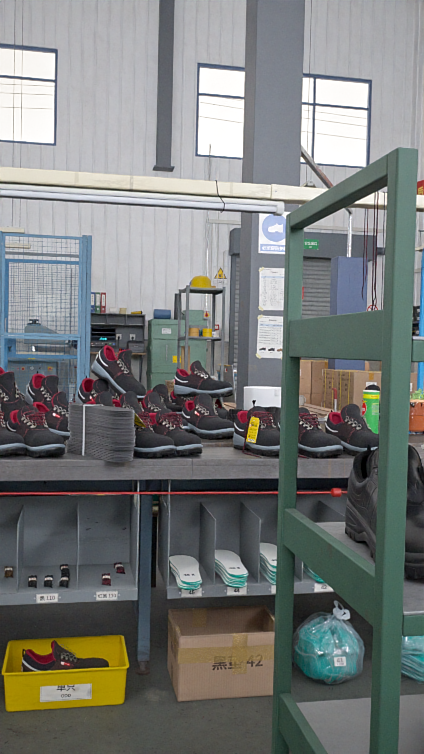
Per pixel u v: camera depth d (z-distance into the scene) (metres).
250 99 5.374
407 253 0.801
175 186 3.018
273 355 5.350
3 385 2.797
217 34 12.144
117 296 11.997
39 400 3.018
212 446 2.556
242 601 3.234
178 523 2.537
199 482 2.544
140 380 12.058
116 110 11.889
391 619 0.815
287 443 1.196
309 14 12.421
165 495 2.525
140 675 2.479
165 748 2.030
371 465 1.075
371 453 1.080
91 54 11.781
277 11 5.257
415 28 12.728
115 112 11.887
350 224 8.045
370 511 1.045
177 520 2.536
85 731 2.110
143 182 2.994
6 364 8.390
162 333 11.506
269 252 5.312
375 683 0.827
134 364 12.087
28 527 2.443
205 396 2.866
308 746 1.061
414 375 7.062
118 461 2.166
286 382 1.192
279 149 5.300
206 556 2.421
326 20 12.480
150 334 11.628
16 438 2.192
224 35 12.167
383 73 12.688
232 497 2.569
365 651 2.723
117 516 2.497
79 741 2.056
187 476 2.252
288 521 1.175
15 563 2.440
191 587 2.243
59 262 8.417
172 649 2.417
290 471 1.199
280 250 5.327
